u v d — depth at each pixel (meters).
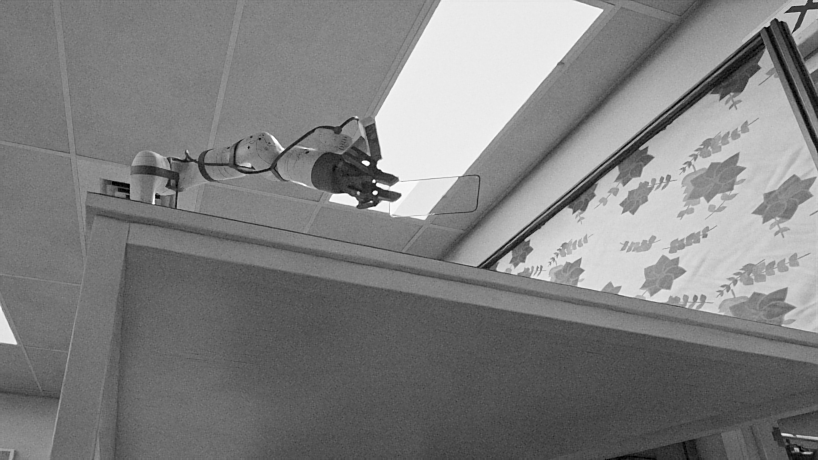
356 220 2.910
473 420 1.212
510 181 2.598
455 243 3.080
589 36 1.908
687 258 1.285
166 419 1.272
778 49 1.132
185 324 0.791
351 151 0.907
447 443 1.415
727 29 1.693
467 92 2.139
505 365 0.906
